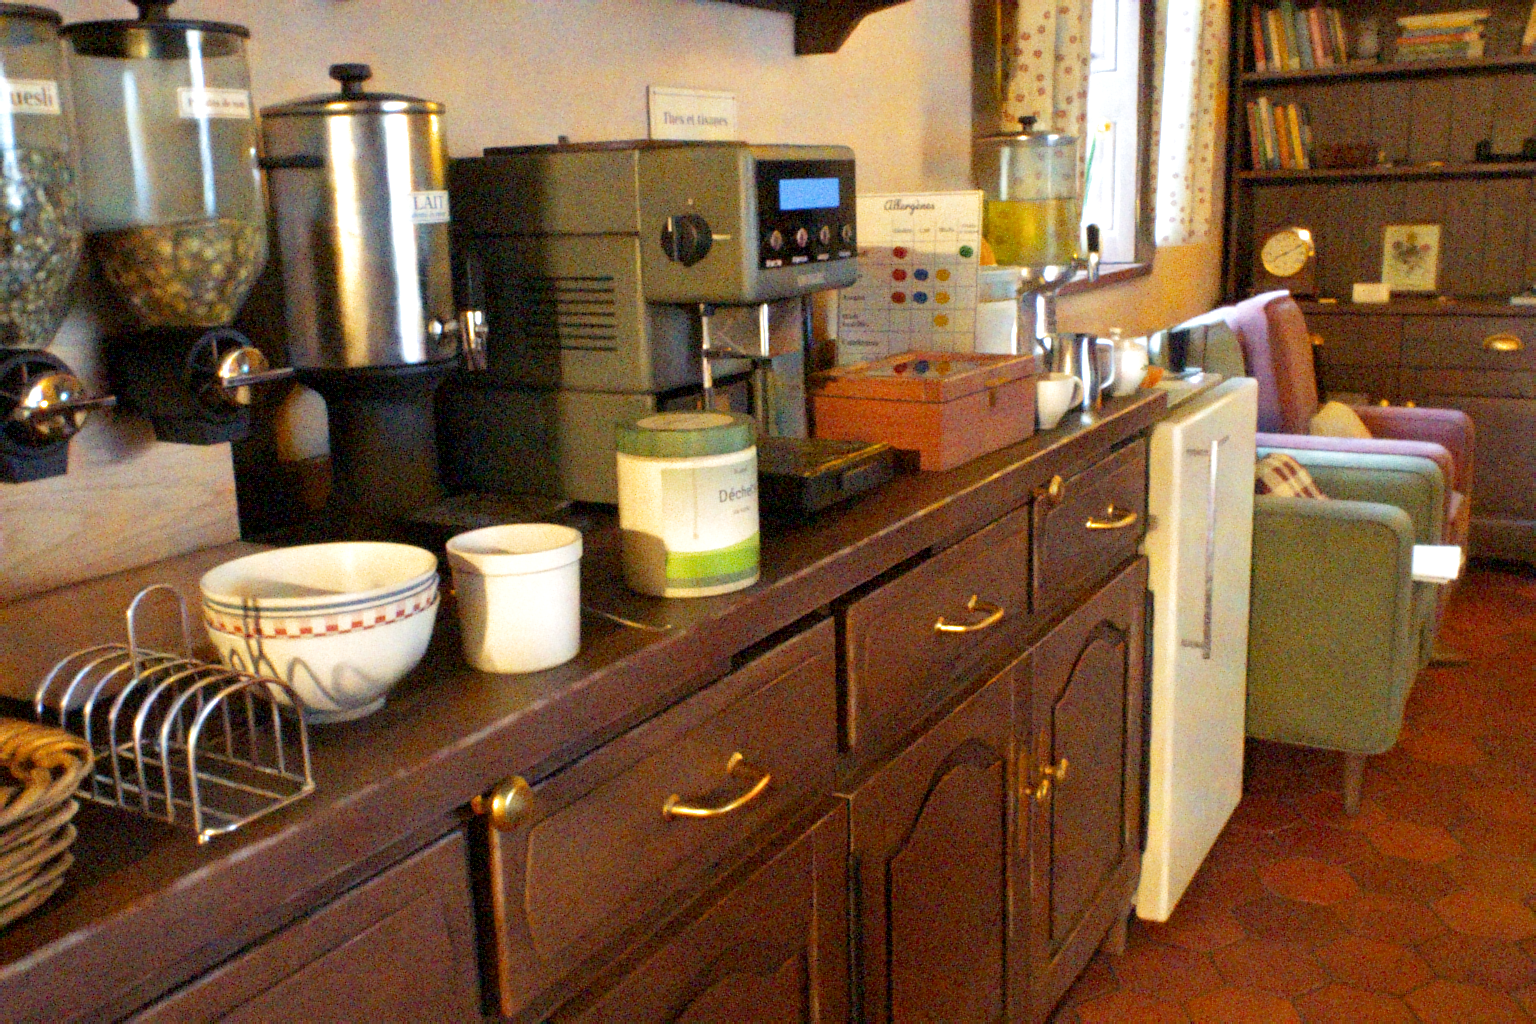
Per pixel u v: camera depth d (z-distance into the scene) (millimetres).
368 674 864
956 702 1592
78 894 678
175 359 1099
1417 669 3141
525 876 945
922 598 1460
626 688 994
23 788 646
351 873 808
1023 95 2783
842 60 2378
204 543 1245
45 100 954
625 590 1161
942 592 1503
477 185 1430
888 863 1465
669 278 1341
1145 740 2237
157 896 678
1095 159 3840
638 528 1136
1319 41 4516
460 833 888
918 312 2270
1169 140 3729
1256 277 4734
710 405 1353
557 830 965
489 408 1480
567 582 973
